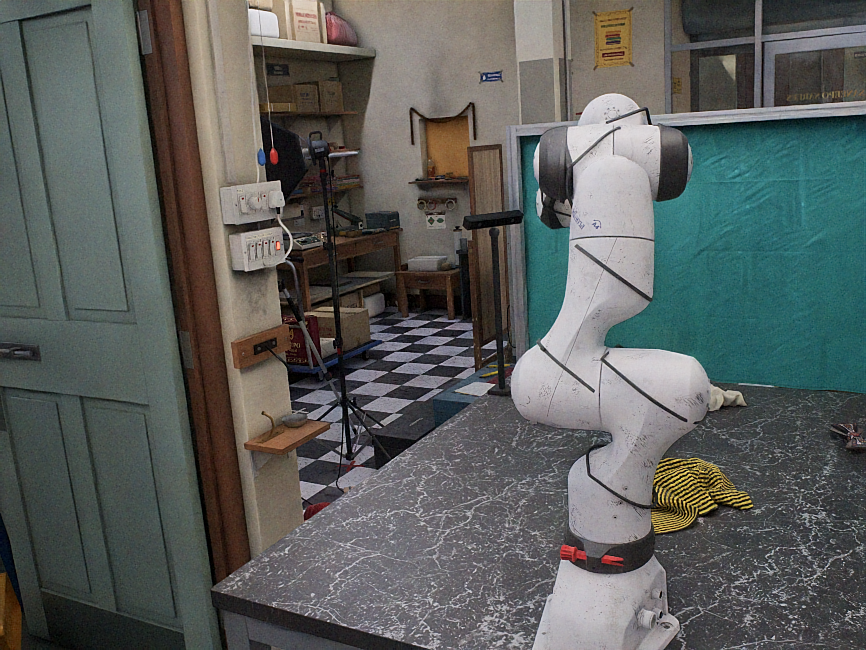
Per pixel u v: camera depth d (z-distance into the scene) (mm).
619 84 6407
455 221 7389
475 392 3638
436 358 5924
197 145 2007
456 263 7316
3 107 2204
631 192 1023
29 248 2290
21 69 2132
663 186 1106
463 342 6336
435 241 7537
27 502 2577
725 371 2116
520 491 1559
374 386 5339
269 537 2252
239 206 2016
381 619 1167
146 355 2154
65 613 2601
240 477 2205
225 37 2009
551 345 1051
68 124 2104
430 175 7441
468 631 1124
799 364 2022
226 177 2034
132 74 1962
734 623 1098
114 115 2015
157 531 2306
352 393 5223
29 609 2693
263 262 2105
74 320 2274
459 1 6898
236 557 2226
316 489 3781
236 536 2207
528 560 1303
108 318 2207
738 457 1644
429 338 6540
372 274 7557
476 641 1101
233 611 1264
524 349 2336
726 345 2101
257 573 1319
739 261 2042
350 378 5562
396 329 6937
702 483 1461
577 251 1045
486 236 4946
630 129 1115
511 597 1201
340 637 1166
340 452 4221
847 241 1916
